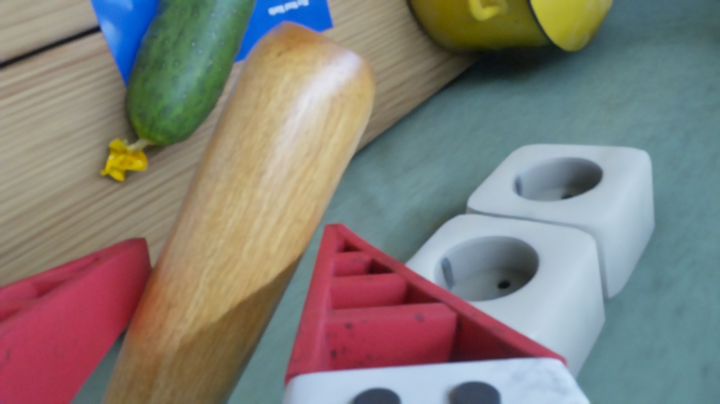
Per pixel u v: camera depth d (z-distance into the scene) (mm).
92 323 93
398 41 464
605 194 224
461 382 51
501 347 59
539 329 174
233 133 93
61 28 272
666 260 237
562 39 434
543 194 271
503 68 525
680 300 215
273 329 278
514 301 186
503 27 438
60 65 273
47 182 275
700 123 327
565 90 433
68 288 87
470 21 446
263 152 92
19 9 258
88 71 283
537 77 476
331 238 105
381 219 342
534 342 57
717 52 409
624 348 204
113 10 289
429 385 51
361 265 92
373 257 91
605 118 370
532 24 422
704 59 405
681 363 191
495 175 266
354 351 68
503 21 431
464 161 378
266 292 99
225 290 95
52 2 268
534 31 431
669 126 335
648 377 190
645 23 515
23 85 262
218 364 99
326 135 93
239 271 95
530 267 218
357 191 387
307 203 97
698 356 191
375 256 91
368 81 97
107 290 99
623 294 227
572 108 400
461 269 231
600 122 367
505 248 224
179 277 96
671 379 187
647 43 468
